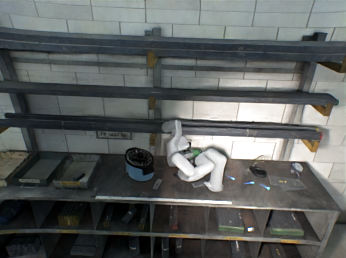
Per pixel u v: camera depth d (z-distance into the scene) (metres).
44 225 2.041
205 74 2.075
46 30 1.949
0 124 1.951
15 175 1.933
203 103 2.198
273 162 2.313
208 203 1.818
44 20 1.917
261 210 2.038
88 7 1.864
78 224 2.043
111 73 2.092
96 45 1.642
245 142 2.375
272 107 2.200
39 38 1.634
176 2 1.833
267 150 2.411
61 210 2.051
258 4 1.827
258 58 1.649
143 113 2.258
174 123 1.746
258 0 1.815
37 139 2.418
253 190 1.961
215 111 2.230
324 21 1.874
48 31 1.790
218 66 2.018
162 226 2.063
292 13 1.851
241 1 1.821
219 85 2.117
